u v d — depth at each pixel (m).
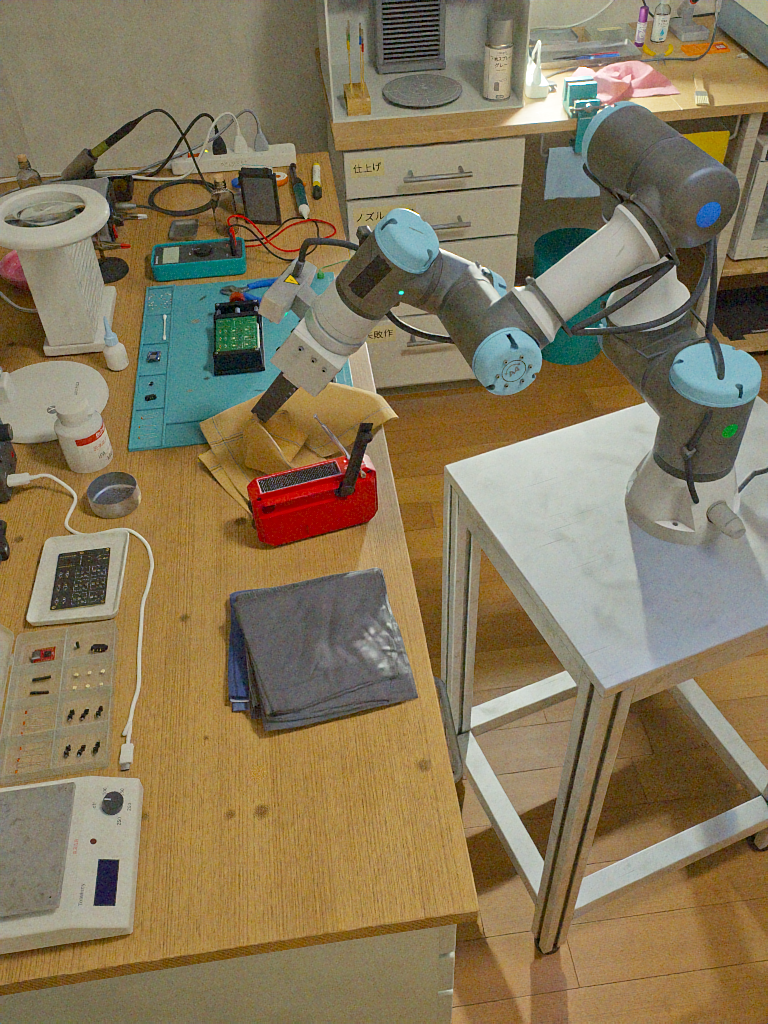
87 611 0.976
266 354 1.309
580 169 2.019
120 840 0.768
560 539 1.052
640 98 2.003
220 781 0.830
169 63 2.313
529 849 1.393
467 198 2.033
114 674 0.919
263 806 0.811
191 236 1.556
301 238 1.558
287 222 1.601
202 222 1.609
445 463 2.240
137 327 1.374
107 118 2.384
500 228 2.094
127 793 0.799
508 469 1.141
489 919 1.455
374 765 0.837
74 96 2.338
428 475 2.210
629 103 0.884
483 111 1.980
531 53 2.191
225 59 2.323
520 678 1.780
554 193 2.050
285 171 1.749
